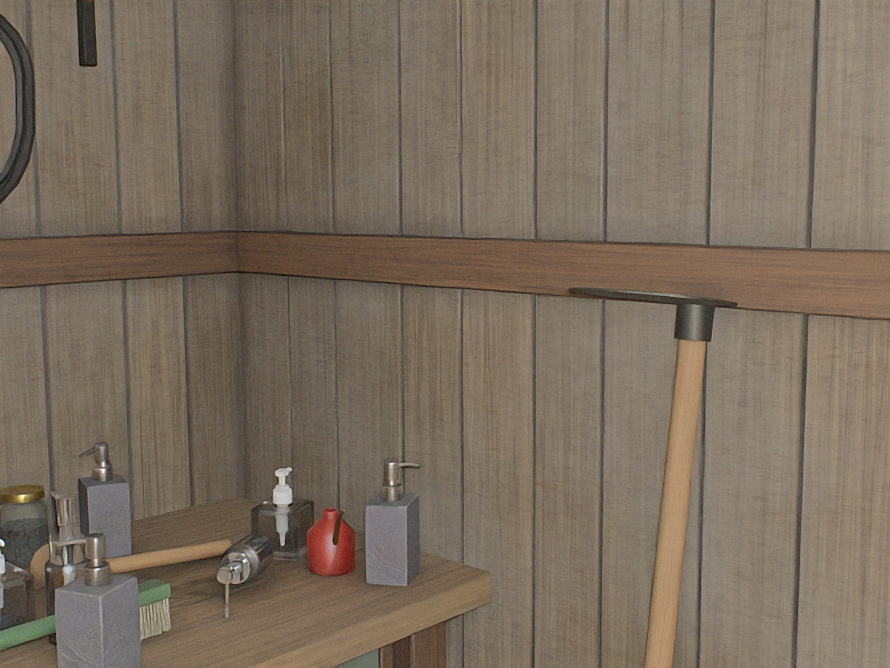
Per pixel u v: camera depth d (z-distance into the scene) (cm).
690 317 142.4
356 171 195.9
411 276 183.3
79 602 130.5
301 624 152.9
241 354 224.9
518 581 179.0
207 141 214.8
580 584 170.3
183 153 211.2
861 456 137.9
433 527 191.3
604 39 158.2
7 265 182.4
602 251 156.7
